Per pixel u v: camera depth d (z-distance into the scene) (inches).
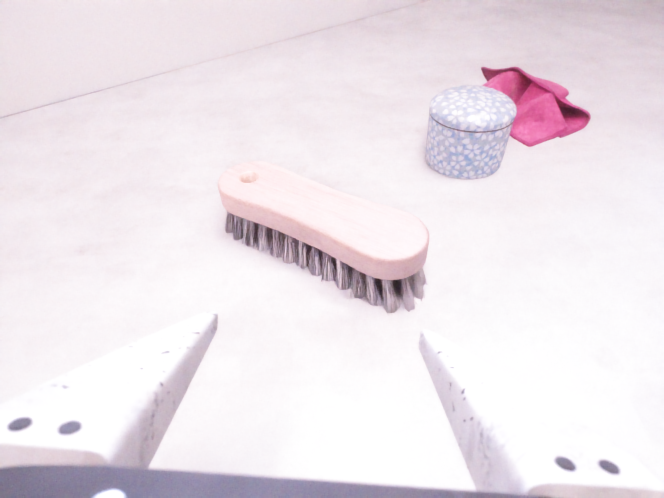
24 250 16.11
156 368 5.04
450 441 10.39
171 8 27.18
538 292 13.71
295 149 20.85
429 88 25.51
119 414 4.03
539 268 14.48
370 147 20.73
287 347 12.54
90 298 14.22
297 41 32.70
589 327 12.66
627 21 33.34
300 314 13.41
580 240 15.41
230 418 11.02
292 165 19.80
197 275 14.82
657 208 16.57
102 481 3.07
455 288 13.96
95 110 24.95
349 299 13.79
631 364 11.73
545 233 15.75
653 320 12.76
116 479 3.10
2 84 23.96
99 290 14.47
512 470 4.03
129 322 13.43
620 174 18.32
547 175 18.47
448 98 17.56
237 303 13.83
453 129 17.12
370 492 3.23
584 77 25.86
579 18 34.33
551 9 36.42
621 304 13.24
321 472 9.98
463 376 5.72
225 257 15.44
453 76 26.69
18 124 23.97
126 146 21.68
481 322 12.94
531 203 17.08
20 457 3.54
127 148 21.53
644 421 10.58
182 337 6.08
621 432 10.40
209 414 11.12
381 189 18.15
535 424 4.61
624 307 13.15
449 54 29.51
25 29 23.35
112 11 25.35
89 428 3.78
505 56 28.85
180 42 28.56
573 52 28.94
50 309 13.93
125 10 25.72
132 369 4.94
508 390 5.41
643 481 3.85
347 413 11.00
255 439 10.60
